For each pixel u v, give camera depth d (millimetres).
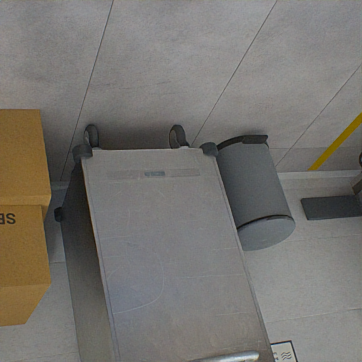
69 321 1972
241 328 1644
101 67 1698
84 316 1793
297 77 1970
